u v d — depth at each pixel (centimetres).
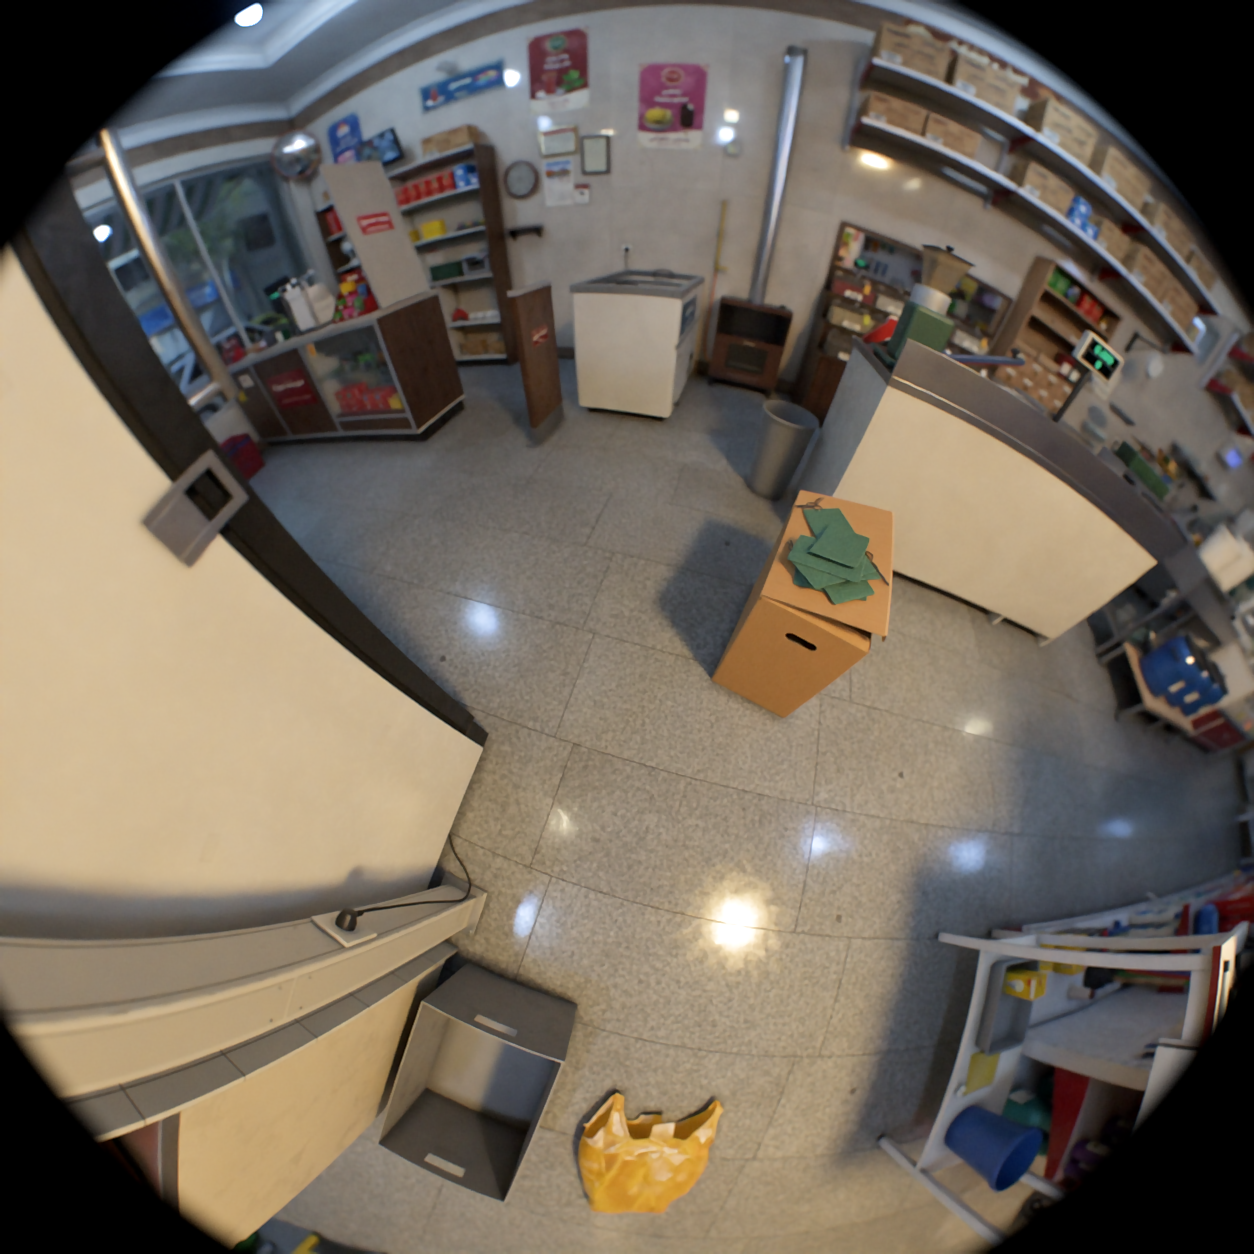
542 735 111.3
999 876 76.2
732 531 158.7
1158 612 75.4
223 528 24.5
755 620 85.1
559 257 202.4
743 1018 66.4
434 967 62.9
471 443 201.8
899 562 133.0
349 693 48.4
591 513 163.6
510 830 96.0
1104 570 76.0
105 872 11.0
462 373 278.0
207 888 23.0
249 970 18.8
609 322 158.7
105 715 13.7
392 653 57.1
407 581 143.7
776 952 76.3
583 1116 50.4
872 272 145.2
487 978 69.4
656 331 157.3
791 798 100.1
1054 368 111.3
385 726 58.6
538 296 135.2
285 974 22.2
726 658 105.4
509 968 75.0
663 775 105.1
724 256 176.4
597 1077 57.9
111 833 12.7
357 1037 33.3
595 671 122.8
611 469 182.5
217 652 25.9
